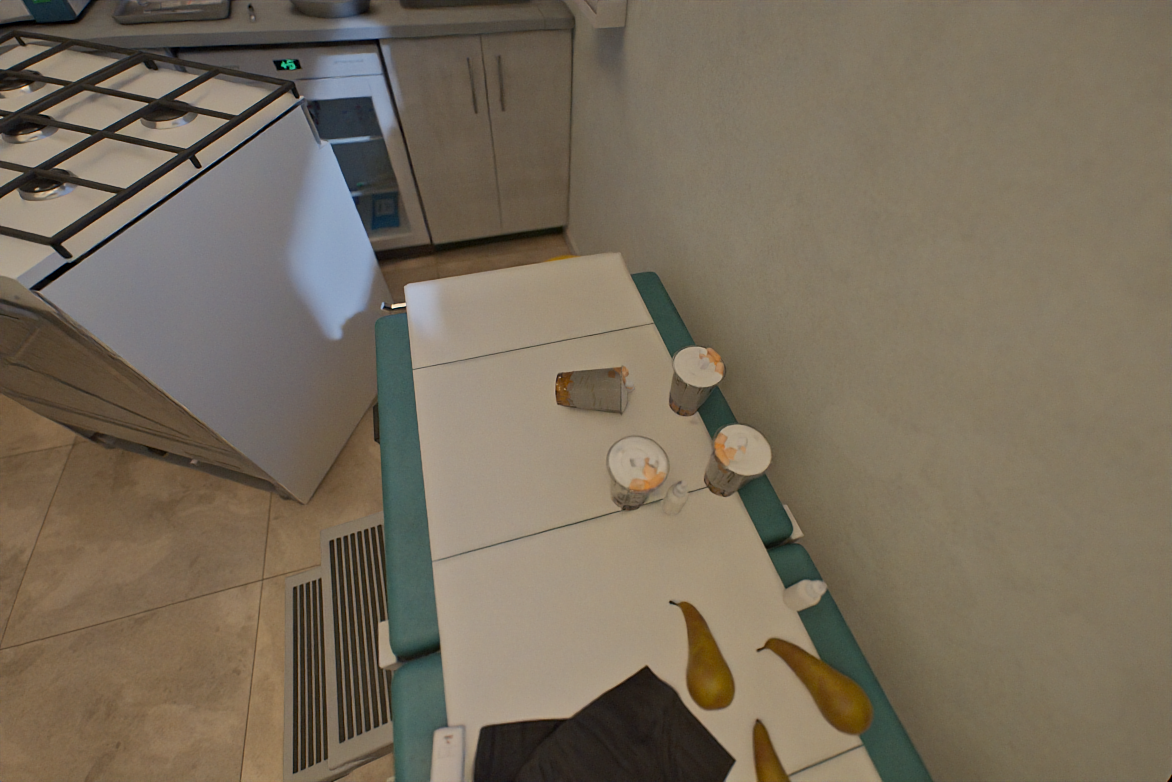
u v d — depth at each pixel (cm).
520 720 59.4
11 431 154.1
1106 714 44.6
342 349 142.4
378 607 93.1
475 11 146.6
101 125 95.9
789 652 62.7
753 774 57.5
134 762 108.4
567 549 72.0
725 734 59.6
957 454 53.4
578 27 147.3
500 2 177.4
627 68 118.2
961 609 57.1
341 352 142.3
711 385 77.0
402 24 137.8
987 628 54.4
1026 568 48.8
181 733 111.7
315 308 126.8
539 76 160.4
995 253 45.4
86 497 142.7
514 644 64.3
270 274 109.7
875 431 64.3
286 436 127.8
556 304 101.9
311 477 142.6
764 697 62.0
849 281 63.3
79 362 89.5
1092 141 37.3
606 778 55.1
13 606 125.4
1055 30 38.1
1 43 110.6
